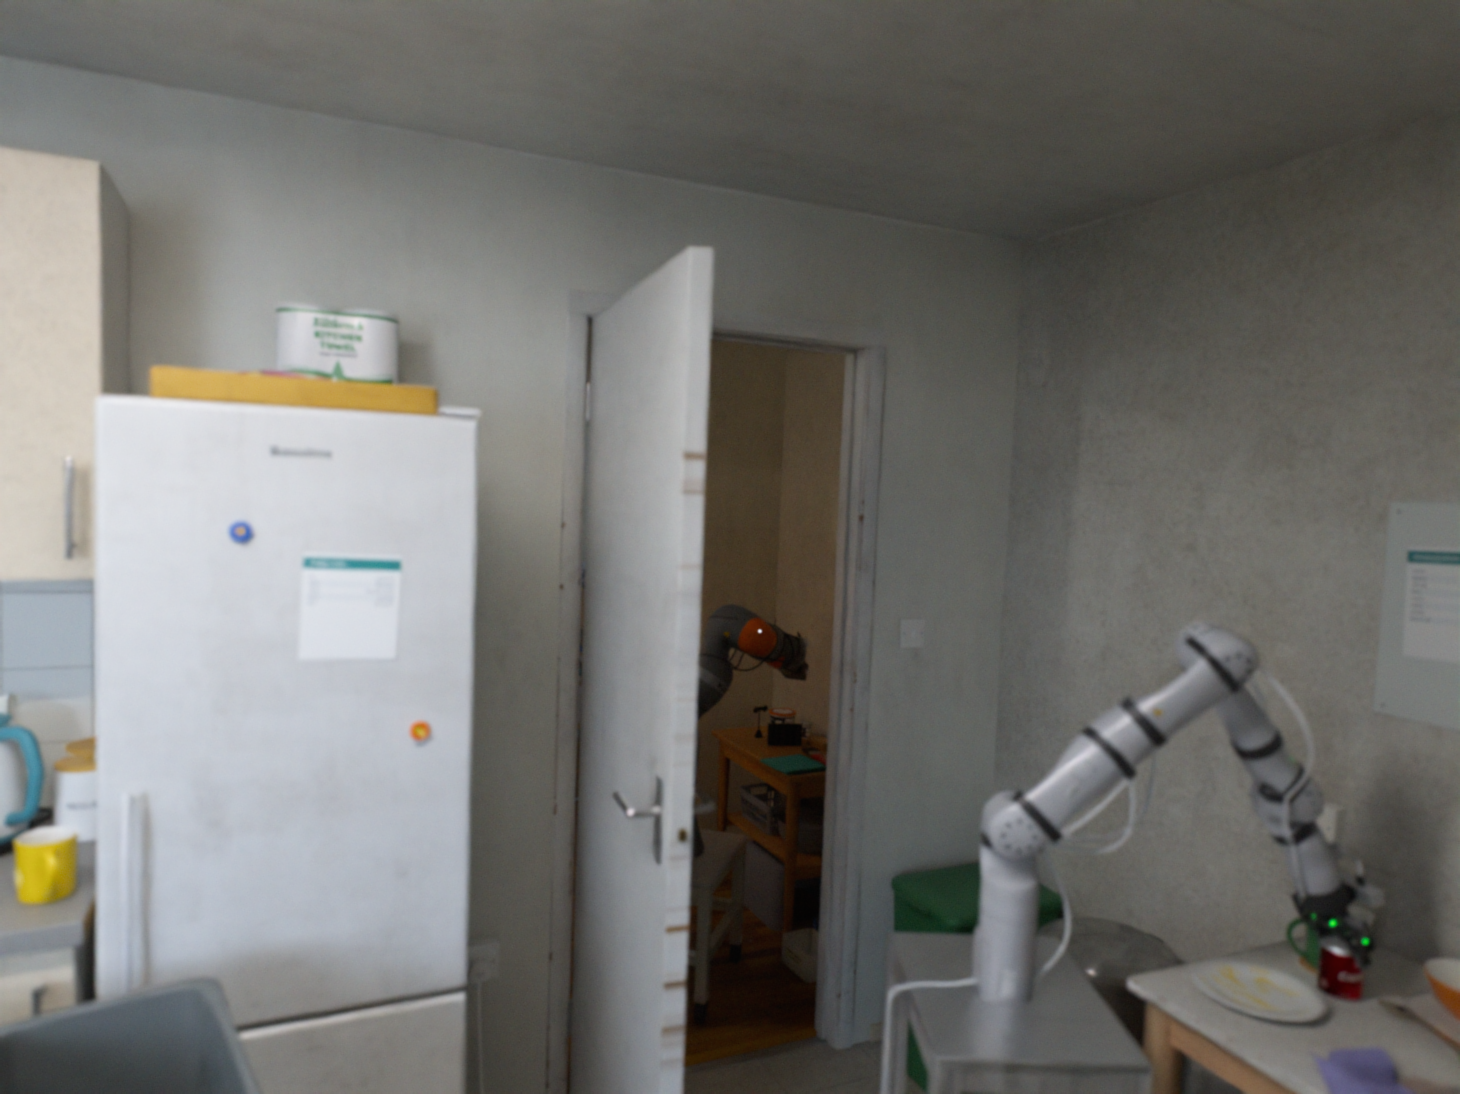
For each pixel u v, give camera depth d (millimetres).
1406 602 1855
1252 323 2165
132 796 1449
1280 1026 1582
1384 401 1907
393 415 1565
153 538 1435
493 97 1909
